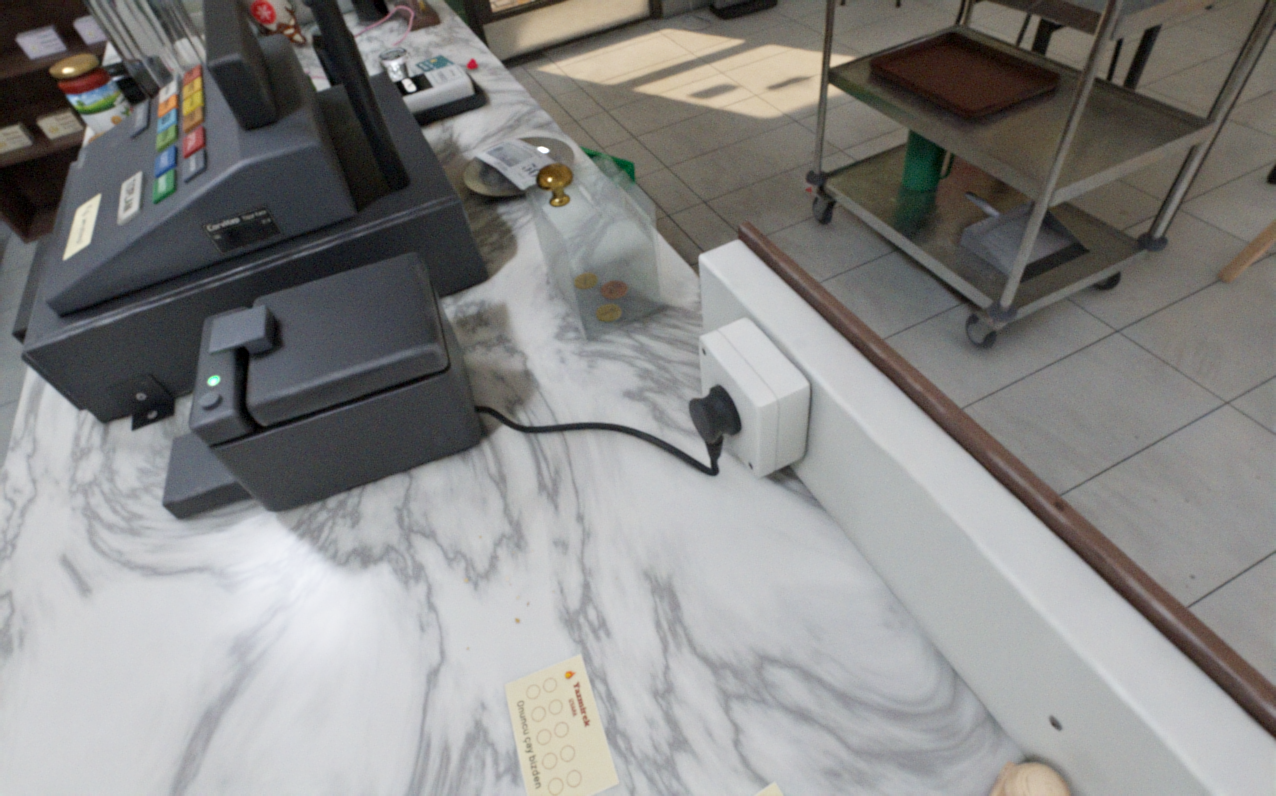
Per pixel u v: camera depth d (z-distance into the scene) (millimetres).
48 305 612
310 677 477
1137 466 1553
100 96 1081
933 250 1890
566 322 701
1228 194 2168
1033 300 1715
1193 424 1611
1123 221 2138
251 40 712
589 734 429
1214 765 277
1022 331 1873
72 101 1079
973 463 386
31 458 656
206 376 520
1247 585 1348
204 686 481
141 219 620
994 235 1897
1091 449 1597
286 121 652
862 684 432
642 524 529
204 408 494
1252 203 2125
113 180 710
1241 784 272
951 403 404
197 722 464
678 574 497
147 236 610
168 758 450
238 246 648
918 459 392
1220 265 1958
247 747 449
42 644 518
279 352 523
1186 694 296
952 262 1847
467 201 884
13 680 501
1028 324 1888
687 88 3120
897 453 396
